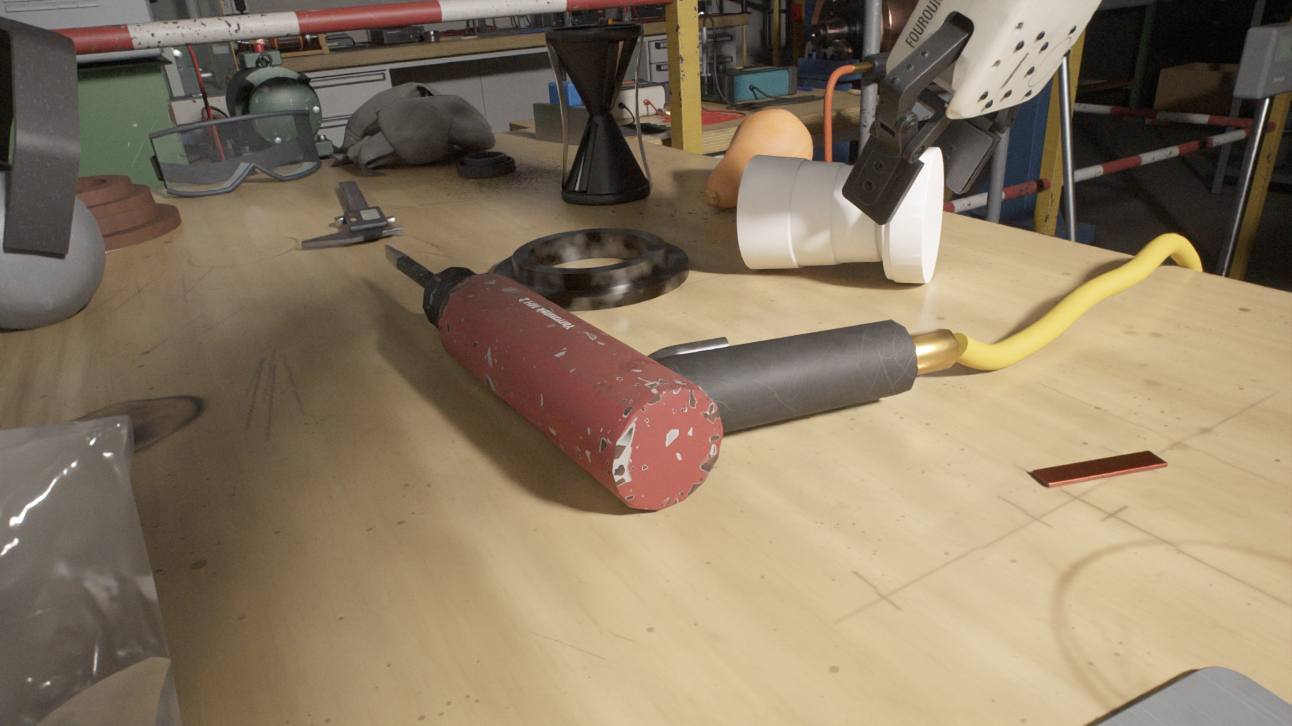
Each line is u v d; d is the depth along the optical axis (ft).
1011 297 1.501
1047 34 1.255
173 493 1.062
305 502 1.025
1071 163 6.001
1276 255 9.764
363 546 0.936
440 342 1.471
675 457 0.936
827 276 1.662
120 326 1.653
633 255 1.821
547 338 1.063
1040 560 0.843
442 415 1.216
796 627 0.780
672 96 4.646
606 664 0.752
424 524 0.968
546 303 1.180
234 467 1.114
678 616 0.803
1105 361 1.244
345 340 1.508
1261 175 8.309
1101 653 0.725
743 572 0.857
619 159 2.302
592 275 1.582
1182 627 0.747
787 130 2.195
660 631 0.786
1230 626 0.744
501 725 0.695
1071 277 1.576
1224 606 0.767
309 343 1.506
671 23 4.462
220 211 2.549
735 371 1.024
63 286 1.622
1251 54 6.147
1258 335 1.294
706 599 0.823
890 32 7.275
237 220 2.424
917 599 0.803
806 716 0.685
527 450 1.110
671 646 0.767
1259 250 9.959
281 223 2.354
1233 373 1.184
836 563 0.860
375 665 0.766
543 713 0.704
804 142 2.217
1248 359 1.221
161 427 1.235
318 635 0.807
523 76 13.812
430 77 13.053
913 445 1.061
